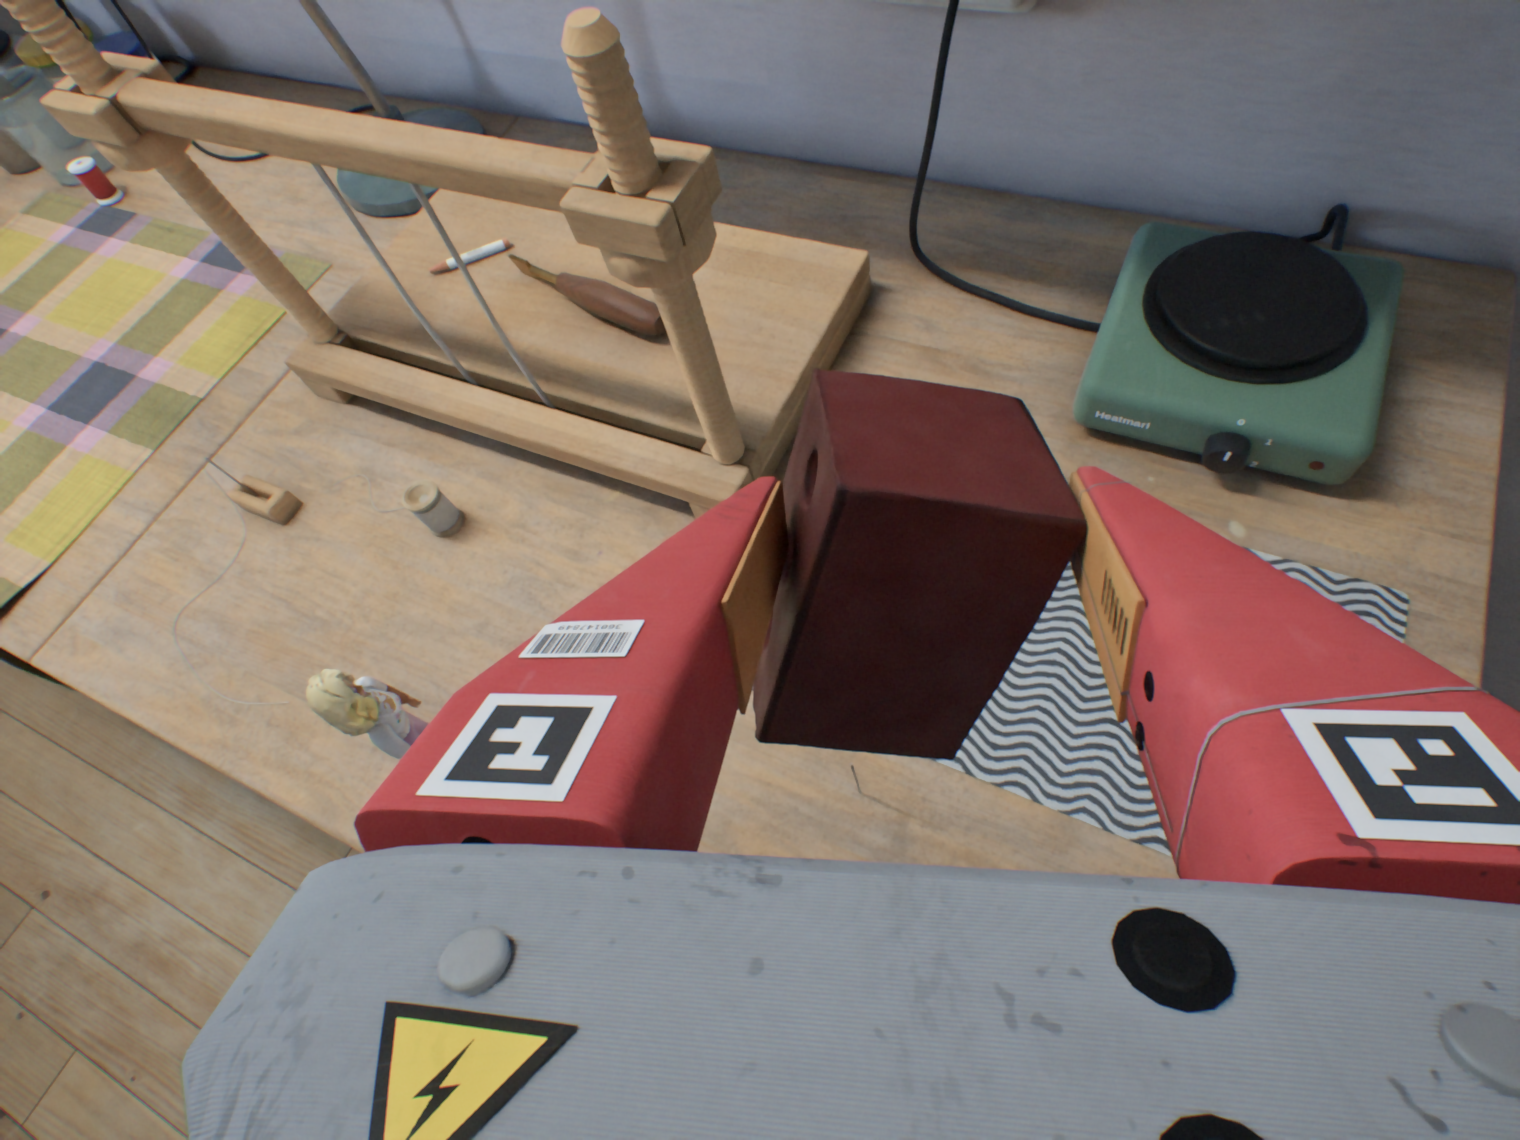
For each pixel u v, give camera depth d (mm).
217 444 682
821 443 156
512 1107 53
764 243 642
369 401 682
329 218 821
